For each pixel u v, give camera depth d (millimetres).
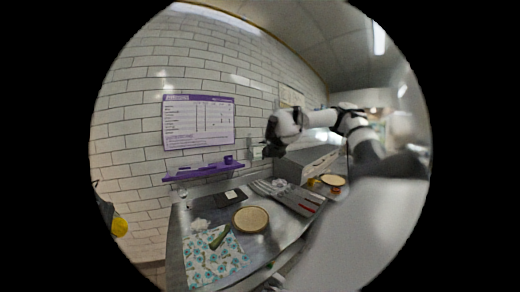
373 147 140
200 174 529
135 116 354
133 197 362
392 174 83
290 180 977
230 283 163
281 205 636
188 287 106
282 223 474
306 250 811
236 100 813
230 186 850
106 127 206
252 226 448
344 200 81
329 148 1767
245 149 941
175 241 276
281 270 610
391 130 1077
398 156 82
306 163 943
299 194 745
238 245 336
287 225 456
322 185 847
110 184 234
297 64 1291
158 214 486
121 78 206
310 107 1628
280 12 504
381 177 100
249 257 280
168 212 544
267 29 778
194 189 656
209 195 729
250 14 540
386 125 2899
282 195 742
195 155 675
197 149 680
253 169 1029
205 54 553
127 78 240
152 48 279
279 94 1098
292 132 283
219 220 484
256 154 912
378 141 142
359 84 1633
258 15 559
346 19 345
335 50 922
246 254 293
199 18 378
